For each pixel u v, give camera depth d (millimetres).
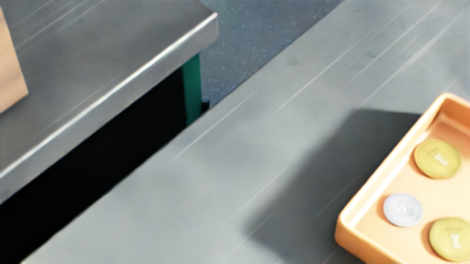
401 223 438
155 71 523
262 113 490
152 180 462
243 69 1698
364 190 432
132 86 513
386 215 441
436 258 428
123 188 460
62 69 511
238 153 473
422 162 460
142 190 459
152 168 467
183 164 469
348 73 507
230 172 465
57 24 534
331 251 435
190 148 475
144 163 470
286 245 437
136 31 530
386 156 471
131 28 531
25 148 476
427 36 525
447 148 466
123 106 519
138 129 568
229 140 478
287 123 485
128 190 459
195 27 532
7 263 542
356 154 472
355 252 428
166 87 564
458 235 433
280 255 434
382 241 434
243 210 450
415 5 541
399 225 438
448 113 478
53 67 513
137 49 521
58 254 436
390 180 456
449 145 467
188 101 602
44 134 482
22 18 538
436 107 466
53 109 493
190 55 544
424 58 514
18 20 537
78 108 493
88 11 541
